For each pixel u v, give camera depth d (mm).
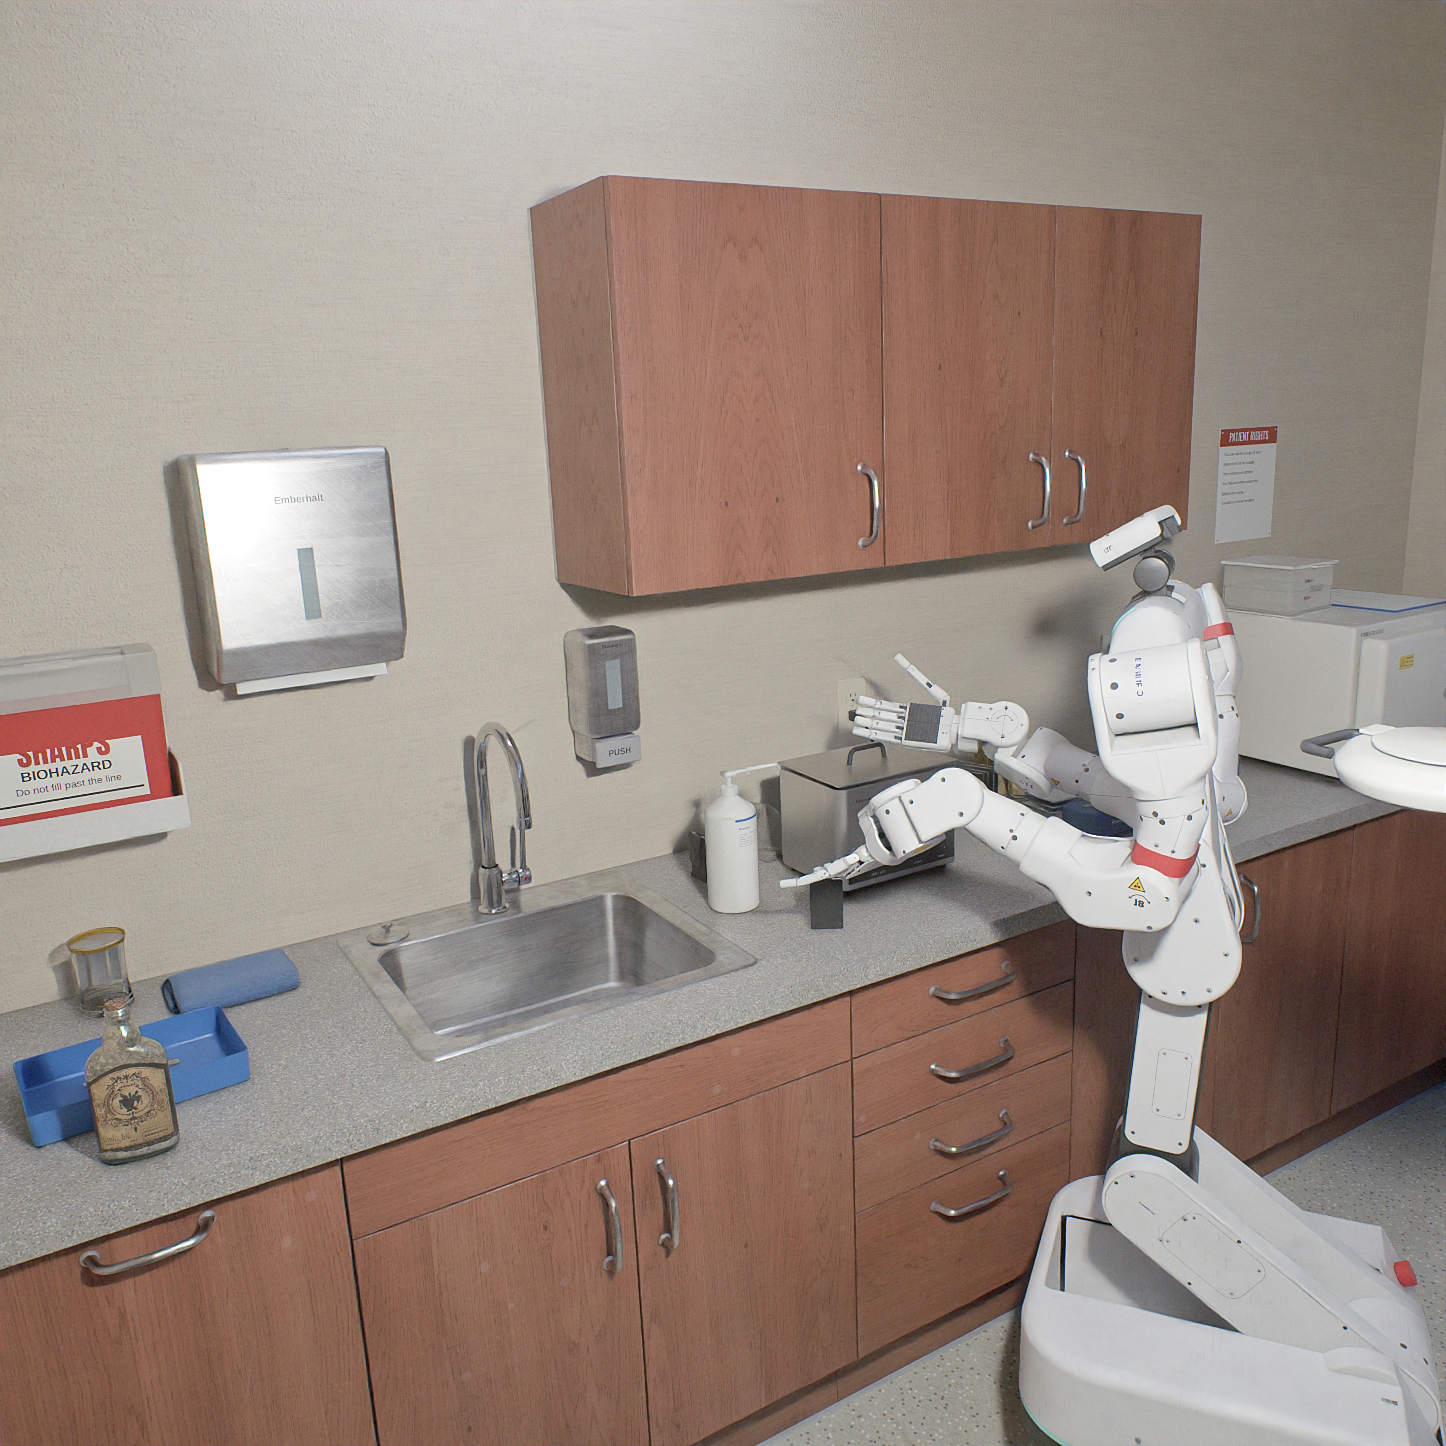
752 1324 1961
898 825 1726
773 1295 1973
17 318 1696
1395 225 3206
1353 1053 2749
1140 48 2647
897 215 2036
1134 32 2630
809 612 2474
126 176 1731
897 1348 2246
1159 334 2400
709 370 1911
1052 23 2514
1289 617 2672
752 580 2022
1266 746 2756
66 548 1778
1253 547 3152
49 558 1769
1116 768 1516
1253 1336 1813
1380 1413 1662
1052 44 2524
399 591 1909
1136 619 1582
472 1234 1665
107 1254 1420
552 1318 1759
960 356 2158
